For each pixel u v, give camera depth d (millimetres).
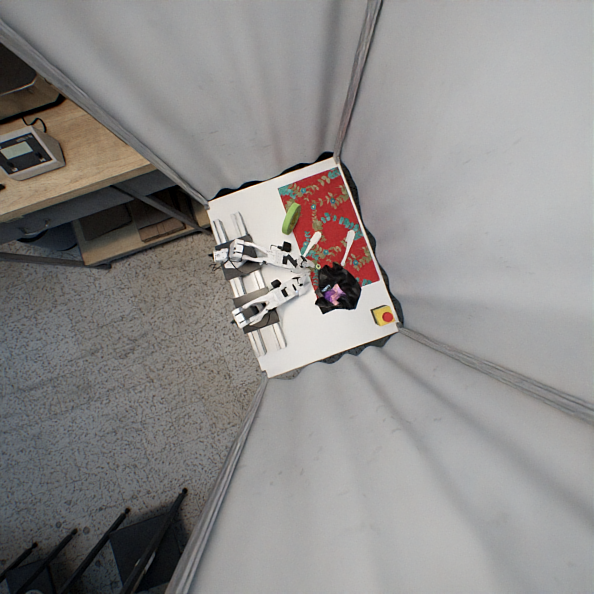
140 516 1466
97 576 1453
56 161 668
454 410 359
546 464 249
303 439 422
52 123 703
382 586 191
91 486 1478
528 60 215
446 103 326
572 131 210
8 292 1542
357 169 720
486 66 258
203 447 1481
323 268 713
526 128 240
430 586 187
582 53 182
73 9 274
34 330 1528
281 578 233
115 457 1485
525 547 190
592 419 250
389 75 417
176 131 495
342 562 216
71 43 300
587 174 205
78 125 701
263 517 299
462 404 381
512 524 206
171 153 535
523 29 216
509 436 296
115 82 363
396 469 294
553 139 225
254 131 551
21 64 627
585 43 178
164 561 1299
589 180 204
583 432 258
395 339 729
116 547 1306
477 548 191
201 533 271
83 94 342
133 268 1539
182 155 565
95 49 318
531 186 254
